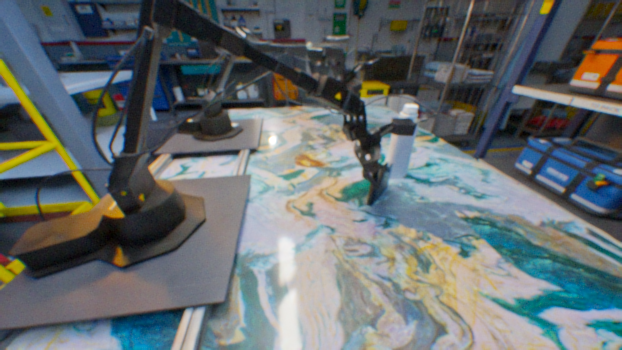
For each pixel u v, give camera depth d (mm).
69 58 3448
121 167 350
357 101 424
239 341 313
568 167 882
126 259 382
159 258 393
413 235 480
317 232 490
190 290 342
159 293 338
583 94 840
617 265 410
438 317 337
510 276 394
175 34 3604
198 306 325
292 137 982
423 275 398
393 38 4043
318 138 969
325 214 541
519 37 2072
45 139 2064
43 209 1621
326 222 517
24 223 1668
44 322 304
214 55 3528
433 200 584
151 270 373
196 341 290
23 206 1600
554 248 446
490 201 578
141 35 287
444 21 3894
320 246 457
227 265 380
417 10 3845
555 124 2551
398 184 651
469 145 2587
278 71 357
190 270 372
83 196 1812
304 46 692
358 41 4002
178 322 335
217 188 582
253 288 380
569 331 318
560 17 2018
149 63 305
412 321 332
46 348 307
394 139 615
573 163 865
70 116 1385
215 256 396
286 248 453
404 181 665
